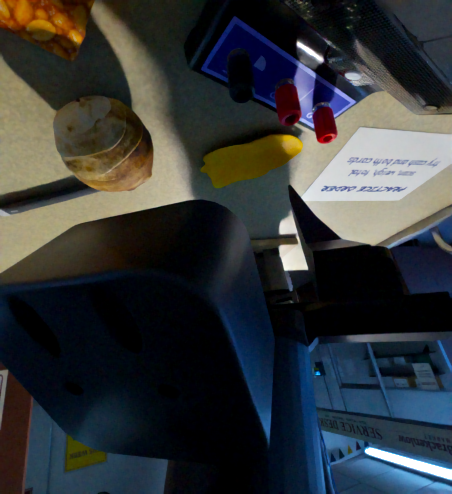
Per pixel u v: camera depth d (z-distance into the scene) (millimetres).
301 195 284
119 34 125
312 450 91
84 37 124
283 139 197
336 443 4678
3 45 122
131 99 155
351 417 3896
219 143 198
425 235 3358
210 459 53
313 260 117
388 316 115
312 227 139
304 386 101
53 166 192
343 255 106
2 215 226
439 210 383
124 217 56
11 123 156
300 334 102
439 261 3391
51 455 3499
